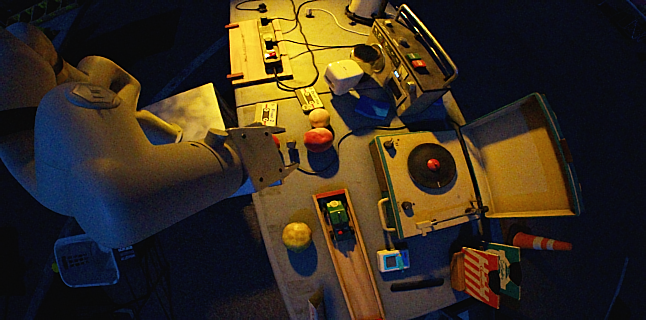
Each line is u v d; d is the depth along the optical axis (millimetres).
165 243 1207
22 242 1040
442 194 552
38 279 988
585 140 1686
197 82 1482
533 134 415
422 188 551
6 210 1077
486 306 1123
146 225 109
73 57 1491
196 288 1155
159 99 1432
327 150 654
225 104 923
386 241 604
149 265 1158
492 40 1876
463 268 552
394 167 559
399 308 556
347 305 533
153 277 1141
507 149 493
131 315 1027
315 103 676
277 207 607
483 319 1098
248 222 1287
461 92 1628
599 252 1388
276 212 603
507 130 483
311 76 711
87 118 100
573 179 317
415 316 551
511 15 2116
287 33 756
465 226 629
